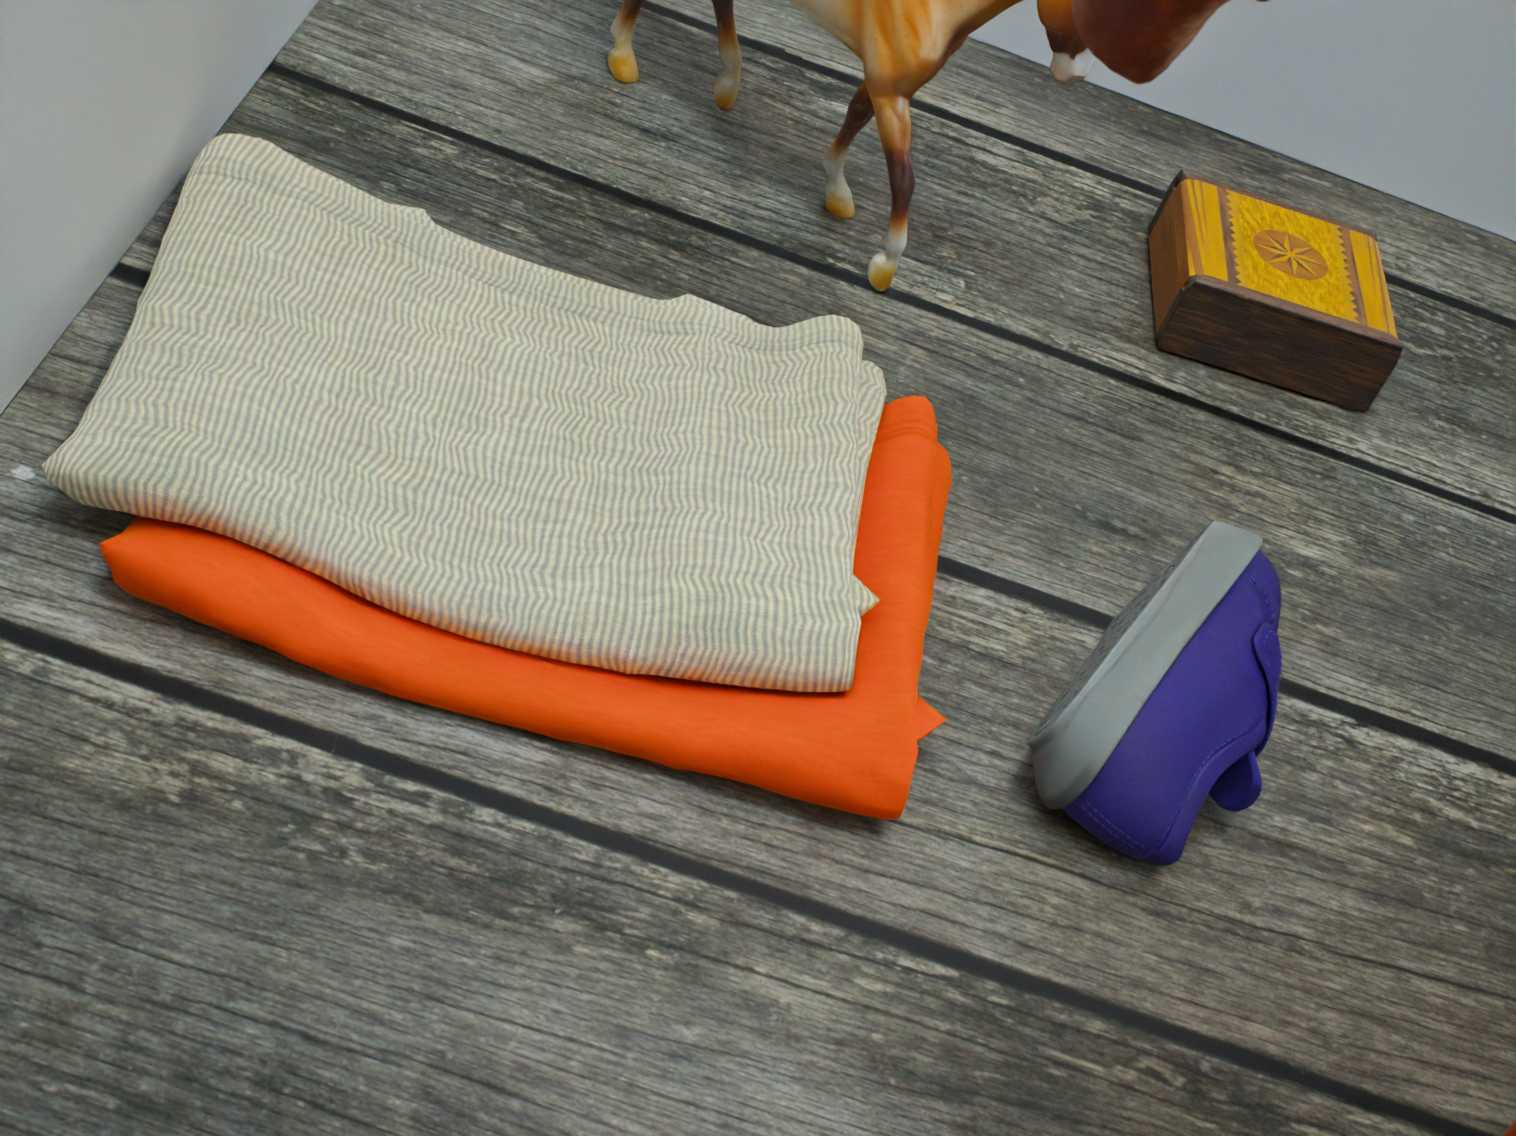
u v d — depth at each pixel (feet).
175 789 1.829
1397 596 2.543
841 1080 1.816
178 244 2.250
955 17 2.484
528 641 2.009
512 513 2.106
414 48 2.768
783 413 2.307
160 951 1.713
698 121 2.844
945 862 2.029
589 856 1.909
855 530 2.233
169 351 2.093
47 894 1.720
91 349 2.188
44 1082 1.604
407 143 2.612
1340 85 3.177
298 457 2.044
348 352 2.201
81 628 1.925
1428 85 3.153
